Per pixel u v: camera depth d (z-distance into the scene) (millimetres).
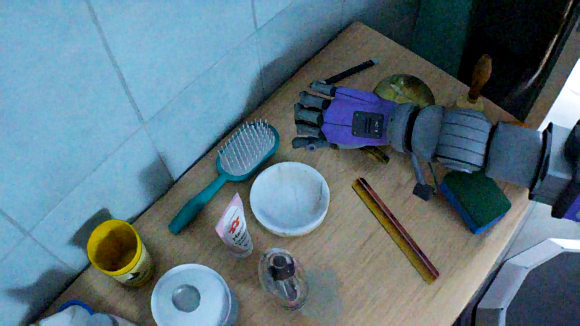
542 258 1137
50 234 557
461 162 556
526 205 676
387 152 735
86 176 562
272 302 624
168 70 574
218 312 560
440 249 650
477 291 1349
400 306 612
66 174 527
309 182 697
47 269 587
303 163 731
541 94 810
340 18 846
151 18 500
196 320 549
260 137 737
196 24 564
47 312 617
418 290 622
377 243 660
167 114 623
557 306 1062
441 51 1251
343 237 667
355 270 642
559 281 1097
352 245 661
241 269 649
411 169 718
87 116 506
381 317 606
